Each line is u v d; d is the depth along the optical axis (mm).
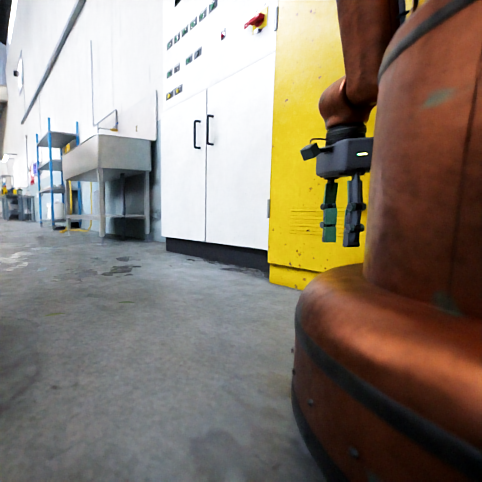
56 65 5158
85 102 3977
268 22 1189
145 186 2517
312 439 299
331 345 268
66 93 4733
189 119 1622
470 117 221
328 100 551
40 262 1585
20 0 7825
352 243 546
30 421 390
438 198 240
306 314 328
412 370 203
